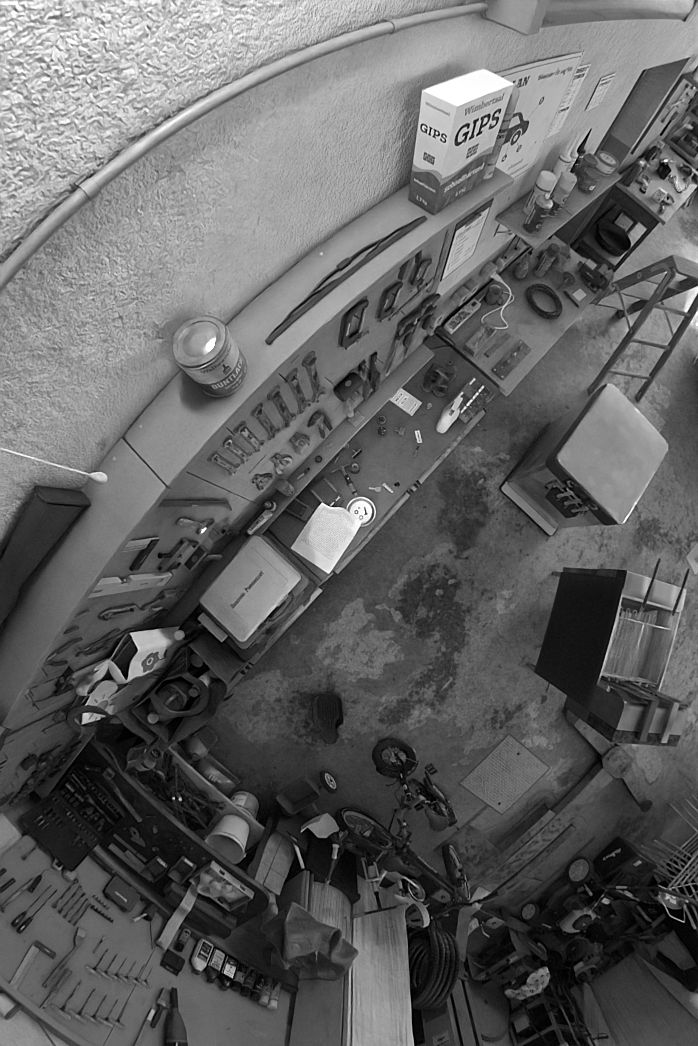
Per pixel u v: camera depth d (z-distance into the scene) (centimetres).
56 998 69.9
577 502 191.8
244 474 123.2
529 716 259.8
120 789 172.8
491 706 260.3
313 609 263.6
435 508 266.7
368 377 149.5
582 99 73.5
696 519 267.0
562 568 265.1
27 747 112.3
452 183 60.1
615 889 198.3
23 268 27.6
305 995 146.8
